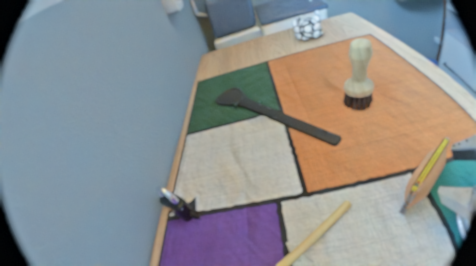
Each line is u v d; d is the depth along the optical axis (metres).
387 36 0.555
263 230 0.284
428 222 0.225
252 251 0.268
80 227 0.210
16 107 0.168
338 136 0.351
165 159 0.420
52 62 0.217
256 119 0.455
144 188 0.337
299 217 0.282
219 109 0.527
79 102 0.248
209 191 0.357
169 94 0.503
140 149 0.350
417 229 0.225
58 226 0.186
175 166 0.426
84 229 0.214
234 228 0.298
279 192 0.318
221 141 0.439
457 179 0.244
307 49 0.622
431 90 0.368
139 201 0.317
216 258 0.274
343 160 0.325
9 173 0.150
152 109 0.415
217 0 0.827
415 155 0.291
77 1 0.266
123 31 0.370
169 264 0.285
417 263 0.200
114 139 0.296
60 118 0.217
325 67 0.525
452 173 0.253
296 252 0.240
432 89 0.369
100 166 0.260
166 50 0.541
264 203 0.313
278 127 0.419
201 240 0.299
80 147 0.237
